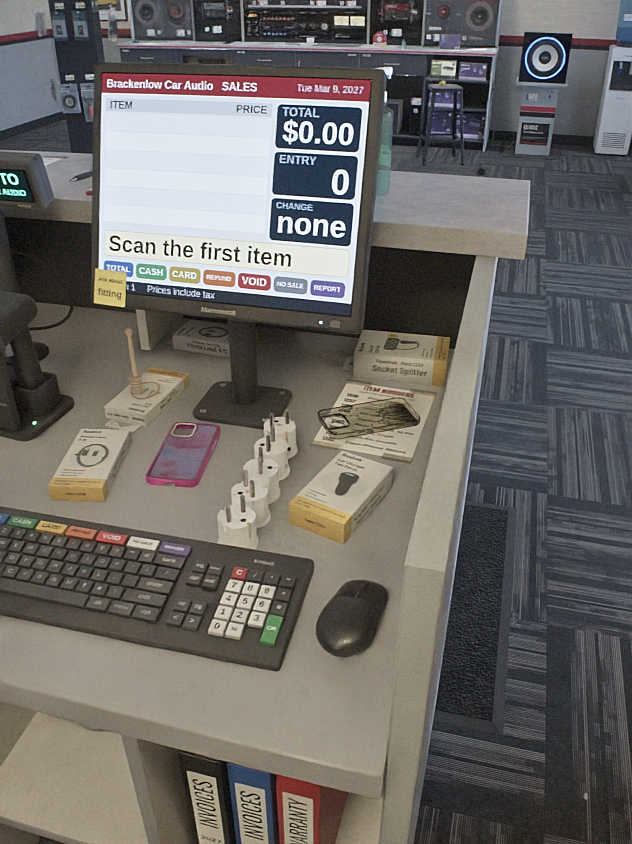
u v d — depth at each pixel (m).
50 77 8.330
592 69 7.004
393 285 1.351
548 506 2.473
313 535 0.924
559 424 2.910
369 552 0.898
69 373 1.287
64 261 1.509
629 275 4.297
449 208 1.165
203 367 1.304
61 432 1.126
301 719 0.698
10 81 7.679
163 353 1.351
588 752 1.694
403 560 0.885
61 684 0.731
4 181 1.138
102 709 0.709
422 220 1.110
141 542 0.874
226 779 0.862
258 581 0.823
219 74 0.951
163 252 1.025
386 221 1.106
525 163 6.698
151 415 1.145
